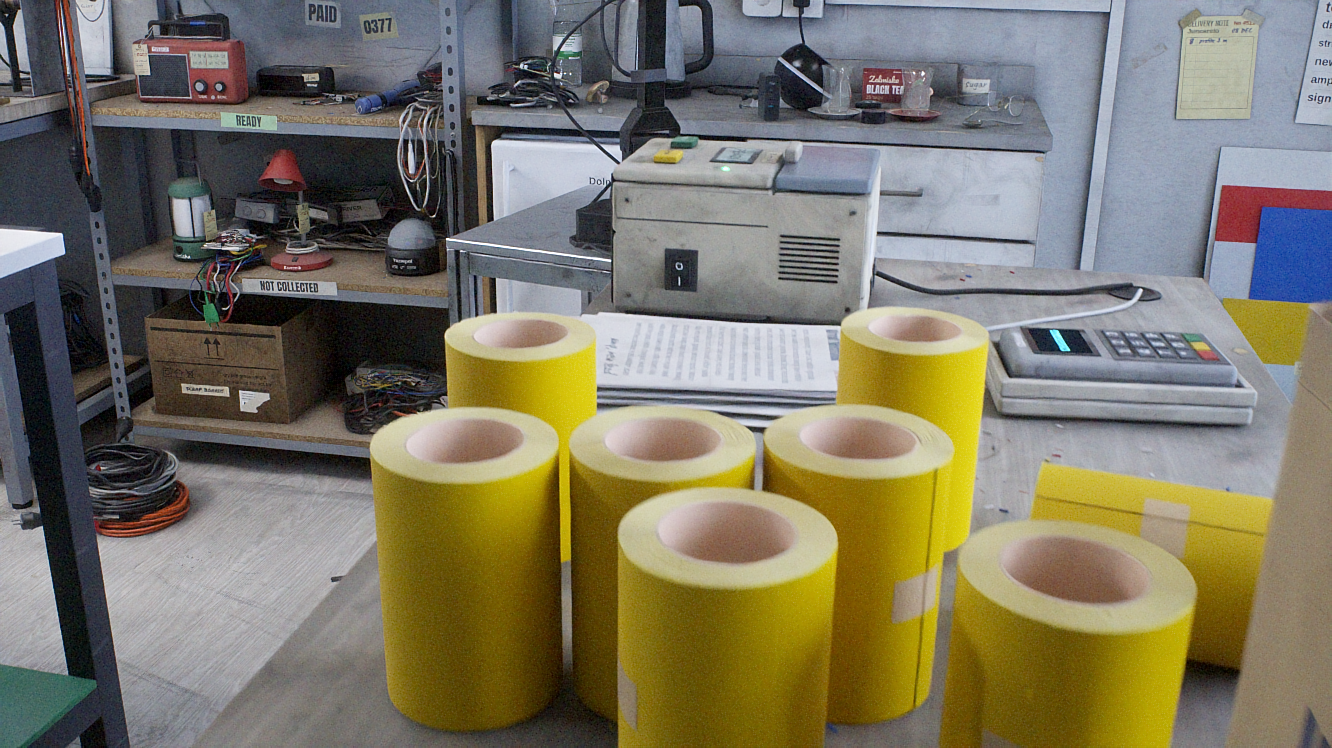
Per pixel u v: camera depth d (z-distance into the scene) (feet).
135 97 9.636
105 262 9.551
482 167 8.437
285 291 9.334
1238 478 2.606
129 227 10.910
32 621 7.956
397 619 1.760
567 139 8.456
